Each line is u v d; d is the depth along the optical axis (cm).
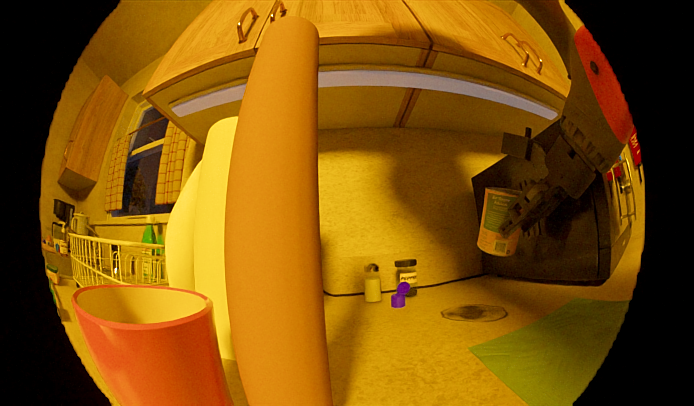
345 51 32.1
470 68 33.0
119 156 65.8
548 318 12.9
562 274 19.2
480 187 46.4
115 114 65.9
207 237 17.7
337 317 31.3
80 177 45.2
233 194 7.3
